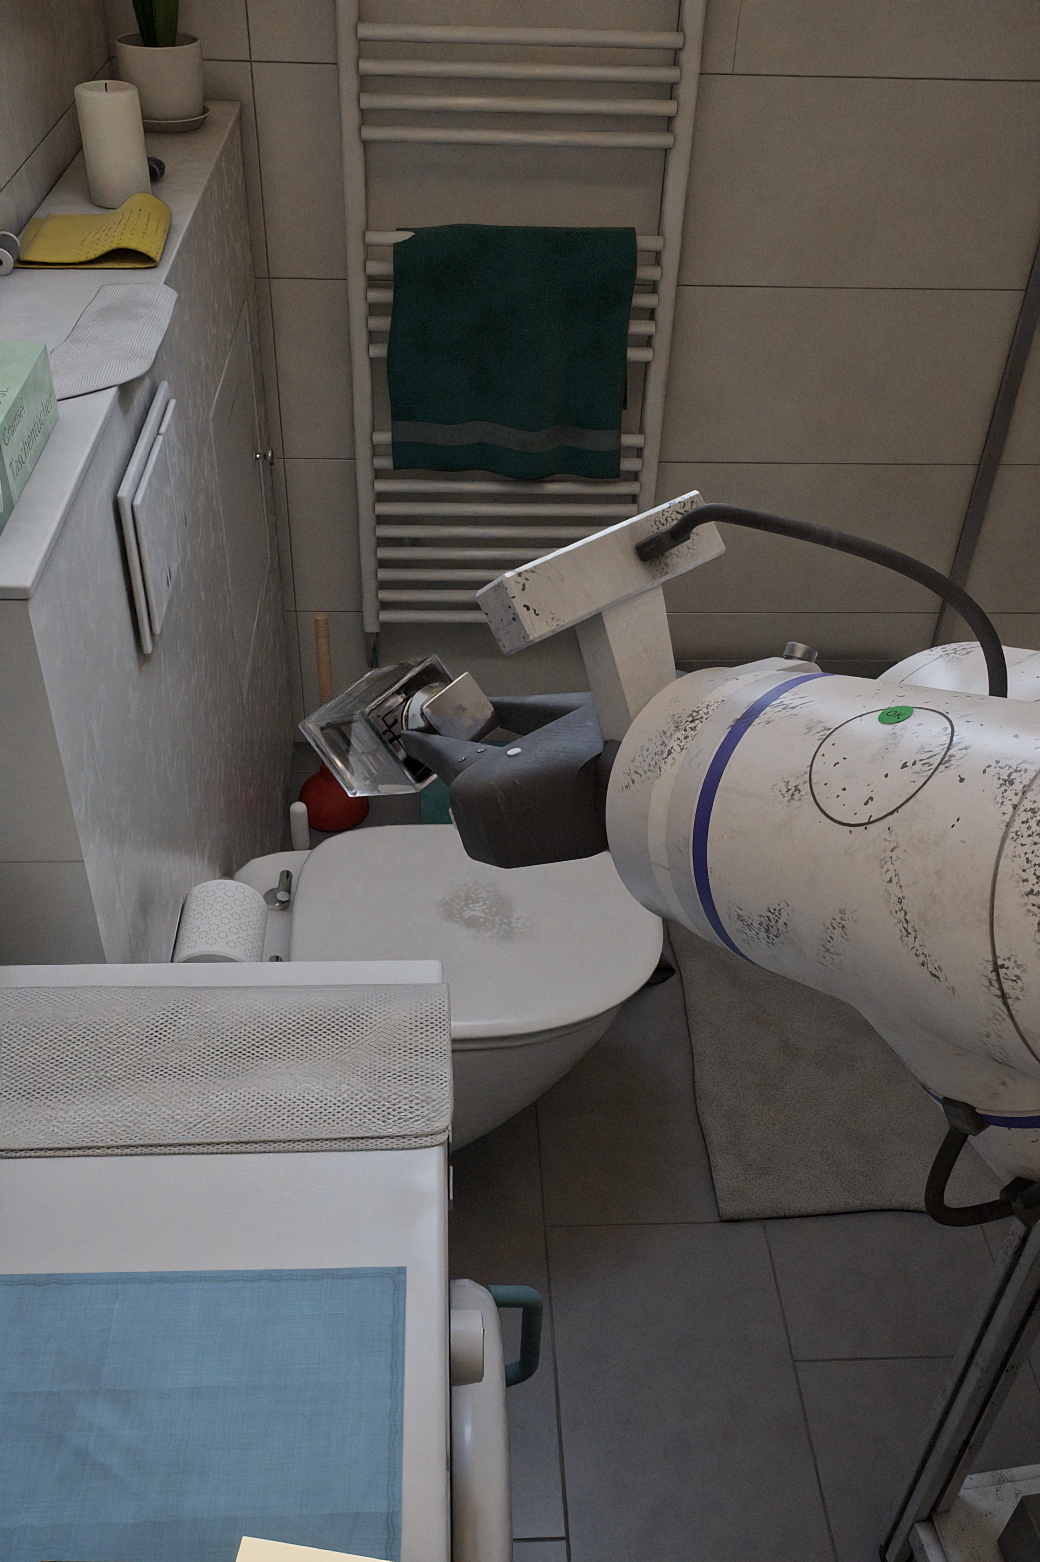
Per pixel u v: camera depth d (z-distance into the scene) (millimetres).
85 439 1106
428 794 2548
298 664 2583
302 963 1077
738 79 1993
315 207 2073
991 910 338
